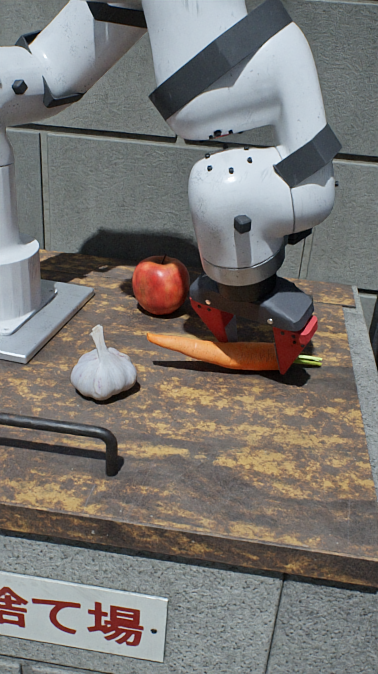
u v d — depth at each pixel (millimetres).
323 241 935
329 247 938
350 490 532
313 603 507
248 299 592
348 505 516
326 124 507
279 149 524
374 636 515
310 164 501
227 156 517
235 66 480
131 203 949
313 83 494
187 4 468
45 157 940
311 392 664
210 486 525
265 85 486
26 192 964
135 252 984
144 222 960
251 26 473
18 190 964
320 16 803
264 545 474
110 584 530
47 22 850
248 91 487
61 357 693
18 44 692
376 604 498
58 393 631
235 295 592
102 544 510
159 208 947
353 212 910
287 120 499
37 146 929
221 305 627
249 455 564
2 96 644
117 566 519
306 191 513
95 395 606
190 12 469
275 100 496
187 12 469
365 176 884
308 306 599
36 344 693
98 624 550
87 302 819
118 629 550
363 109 845
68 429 511
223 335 682
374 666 531
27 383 643
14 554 529
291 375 691
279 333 619
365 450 582
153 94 505
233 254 542
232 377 680
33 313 751
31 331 718
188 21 471
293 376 690
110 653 571
